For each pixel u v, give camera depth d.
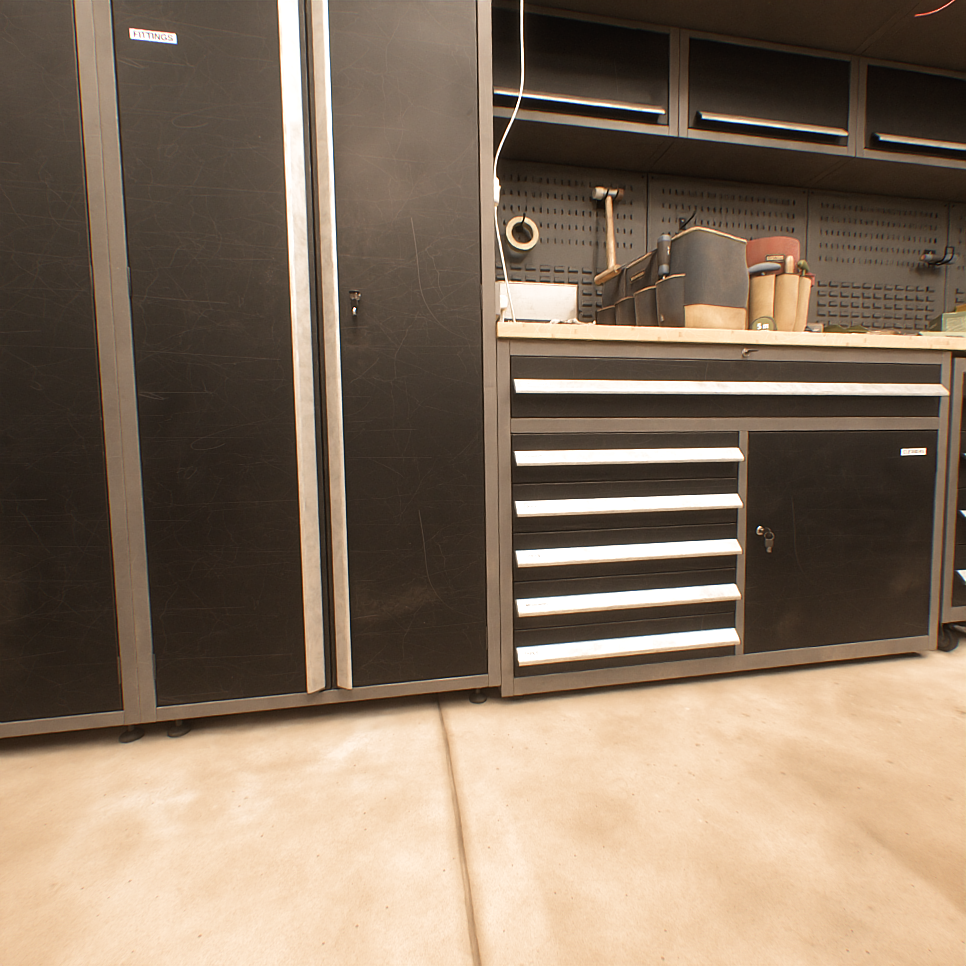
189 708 1.063
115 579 1.019
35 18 0.932
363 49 1.041
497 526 1.162
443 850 0.773
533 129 1.475
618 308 1.476
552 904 0.678
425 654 1.152
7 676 0.996
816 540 1.331
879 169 1.721
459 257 1.106
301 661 1.101
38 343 0.968
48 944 0.633
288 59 0.994
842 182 1.802
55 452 0.985
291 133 1.004
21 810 0.875
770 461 1.289
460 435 1.133
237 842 0.795
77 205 0.964
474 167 1.099
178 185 0.994
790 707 1.181
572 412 1.180
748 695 1.241
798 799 0.872
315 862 0.754
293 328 1.025
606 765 0.974
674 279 1.269
